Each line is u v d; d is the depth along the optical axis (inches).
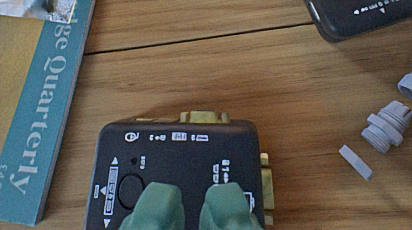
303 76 5.74
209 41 6.45
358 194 4.80
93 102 6.37
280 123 5.46
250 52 6.16
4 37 7.36
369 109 5.28
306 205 4.87
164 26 6.82
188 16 6.81
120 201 4.62
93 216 4.56
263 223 4.17
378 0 5.07
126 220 3.35
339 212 4.75
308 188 4.96
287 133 5.37
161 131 4.95
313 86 5.63
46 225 5.52
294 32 6.15
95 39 7.04
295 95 5.62
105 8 7.37
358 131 5.17
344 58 5.73
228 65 6.13
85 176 5.75
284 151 5.26
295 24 6.31
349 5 5.13
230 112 5.72
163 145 4.82
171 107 5.99
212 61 6.24
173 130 4.92
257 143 4.60
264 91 5.77
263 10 6.51
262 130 5.47
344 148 4.82
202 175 4.50
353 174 4.92
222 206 3.31
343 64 5.69
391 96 5.30
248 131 4.66
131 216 3.38
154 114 5.99
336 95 5.48
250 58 6.10
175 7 6.98
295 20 6.27
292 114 5.49
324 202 4.84
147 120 5.64
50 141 5.99
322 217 4.76
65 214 5.53
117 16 7.20
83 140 6.05
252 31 6.49
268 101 5.67
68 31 7.06
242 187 4.33
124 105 6.20
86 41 7.06
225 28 6.50
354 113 5.30
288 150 5.25
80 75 6.71
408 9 4.91
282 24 6.31
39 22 7.35
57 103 6.31
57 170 5.90
